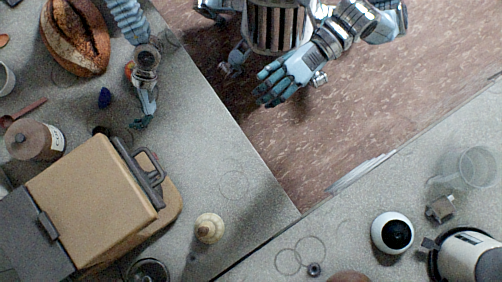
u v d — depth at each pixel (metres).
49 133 1.246
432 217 1.260
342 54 2.241
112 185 0.966
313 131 2.213
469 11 2.223
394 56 2.224
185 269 1.288
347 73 2.230
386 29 0.986
